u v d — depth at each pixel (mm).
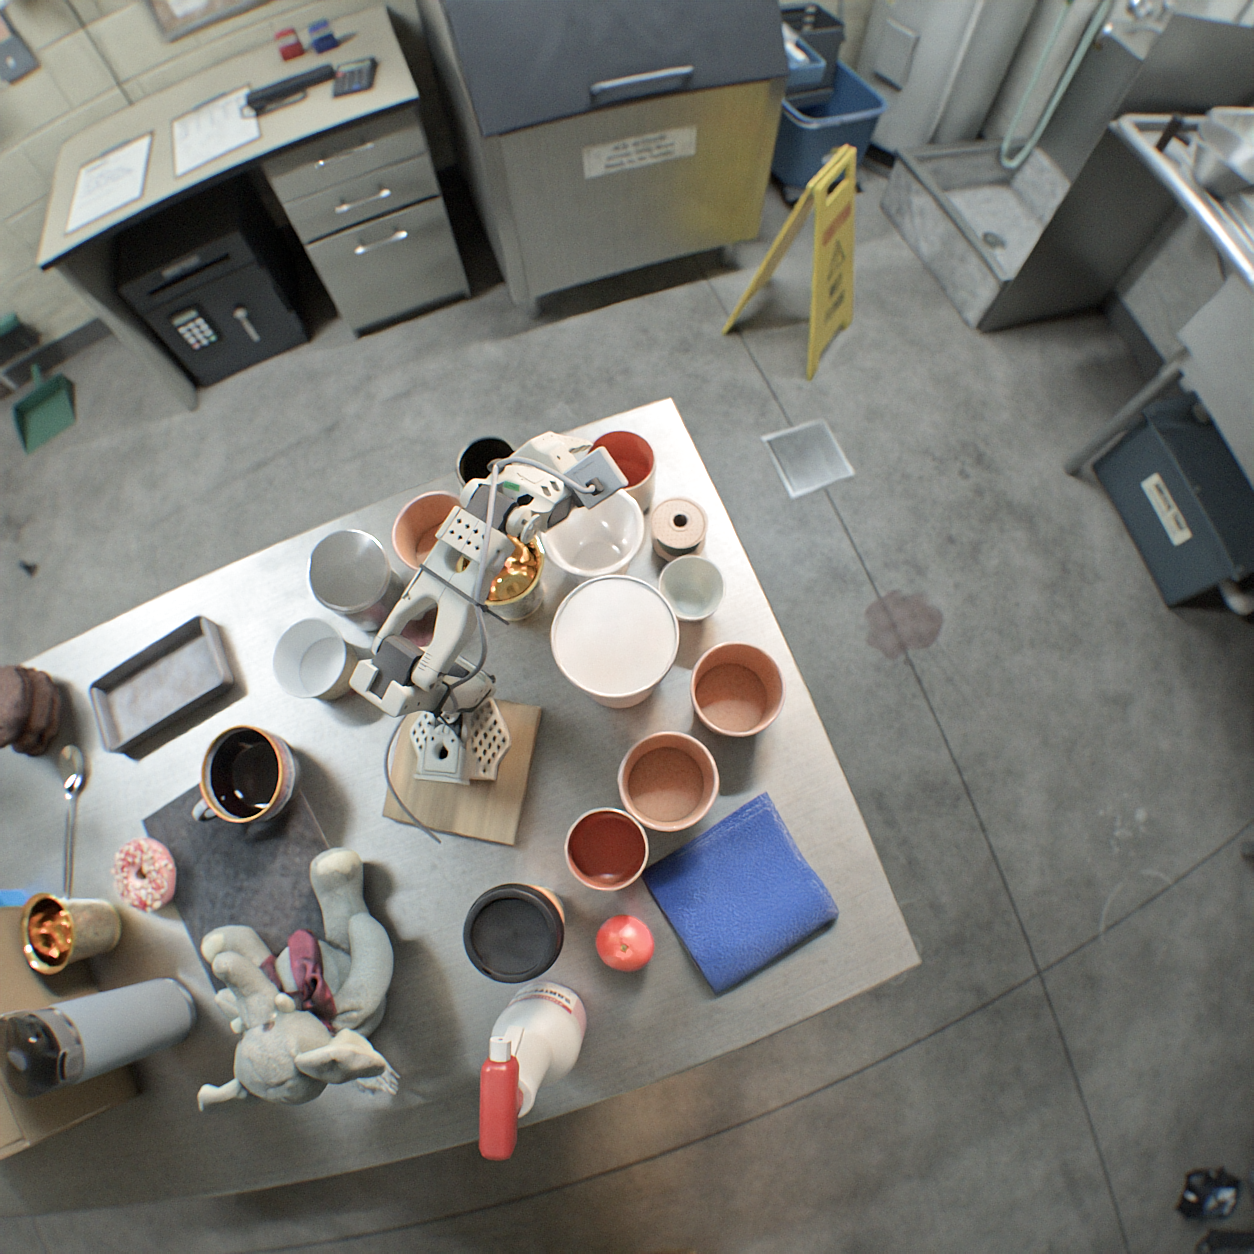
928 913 1537
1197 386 1270
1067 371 1968
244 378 1927
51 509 1810
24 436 1875
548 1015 576
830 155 1928
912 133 1981
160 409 1902
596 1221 1331
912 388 1926
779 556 1775
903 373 1940
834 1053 1449
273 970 590
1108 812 1598
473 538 506
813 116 2128
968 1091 1414
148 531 1786
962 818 1599
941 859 1572
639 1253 1307
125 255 1473
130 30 1152
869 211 2134
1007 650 1714
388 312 1889
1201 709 1673
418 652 512
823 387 1919
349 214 1513
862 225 2112
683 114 1388
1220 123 1007
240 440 1865
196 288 1573
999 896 1546
